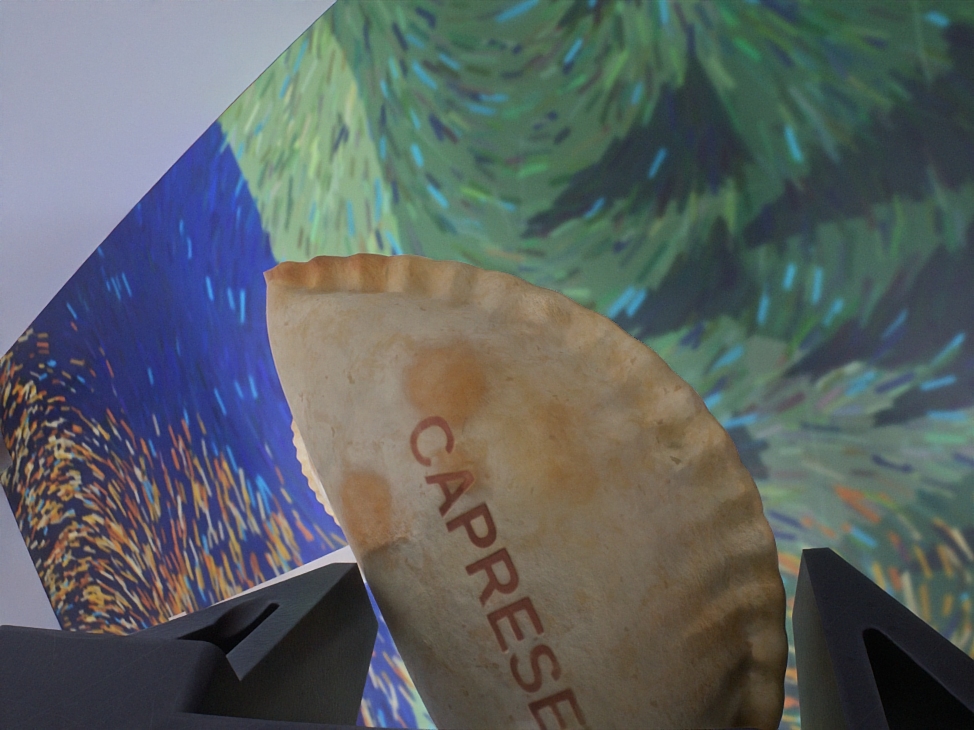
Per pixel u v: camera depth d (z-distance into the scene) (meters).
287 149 0.441
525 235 0.377
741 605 0.118
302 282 0.146
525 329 0.133
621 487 0.115
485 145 0.380
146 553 0.568
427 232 0.404
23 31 0.311
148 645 0.082
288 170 0.443
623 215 0.352
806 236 0.315
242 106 0.454
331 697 0.111
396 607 0.123
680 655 0.107
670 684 0.106
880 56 0.289
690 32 0.324
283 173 0.445
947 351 0.293
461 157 0.388
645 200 0.346
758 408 0.335
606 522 0.112
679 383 0.126
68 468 0.605
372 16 0.401
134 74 0.382
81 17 0.323
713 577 0.116
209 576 0.534
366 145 0.414
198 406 0.511
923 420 0.302
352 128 0.417
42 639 0.085
